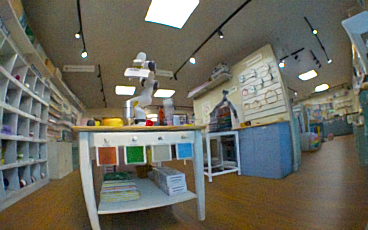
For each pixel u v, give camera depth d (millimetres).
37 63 1532
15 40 888
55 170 1972
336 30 1467
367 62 244
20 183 918
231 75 2940
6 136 761
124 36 2116
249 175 2053
